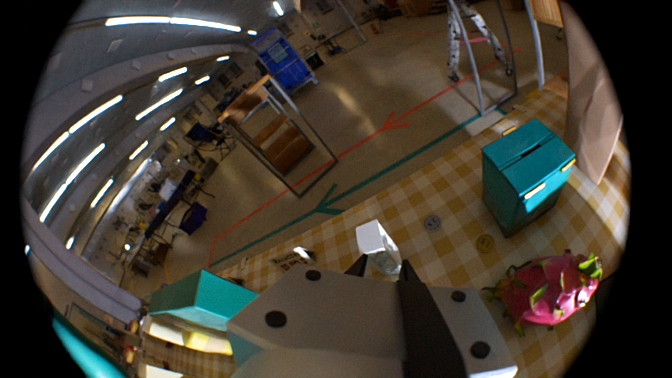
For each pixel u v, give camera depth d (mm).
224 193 3264
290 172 2270
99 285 1184
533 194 124
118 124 4826
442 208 268
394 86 2213
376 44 4328
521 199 127
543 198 130
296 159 2392
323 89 3802
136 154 10924
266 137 2039
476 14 938
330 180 1749
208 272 122
